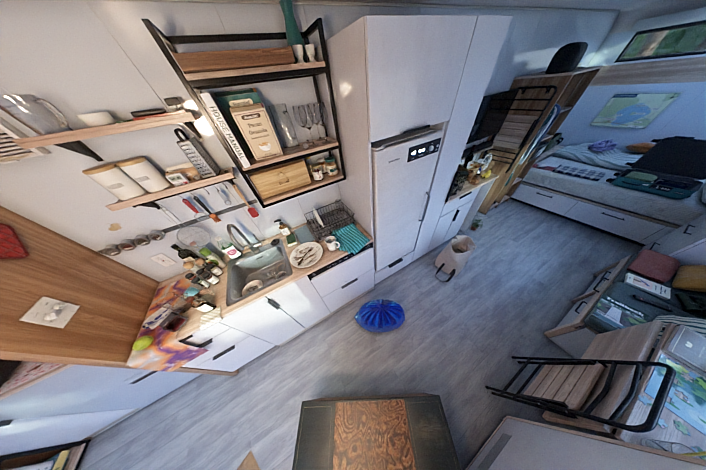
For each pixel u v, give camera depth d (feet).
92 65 2.010
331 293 4.848
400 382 4.364
